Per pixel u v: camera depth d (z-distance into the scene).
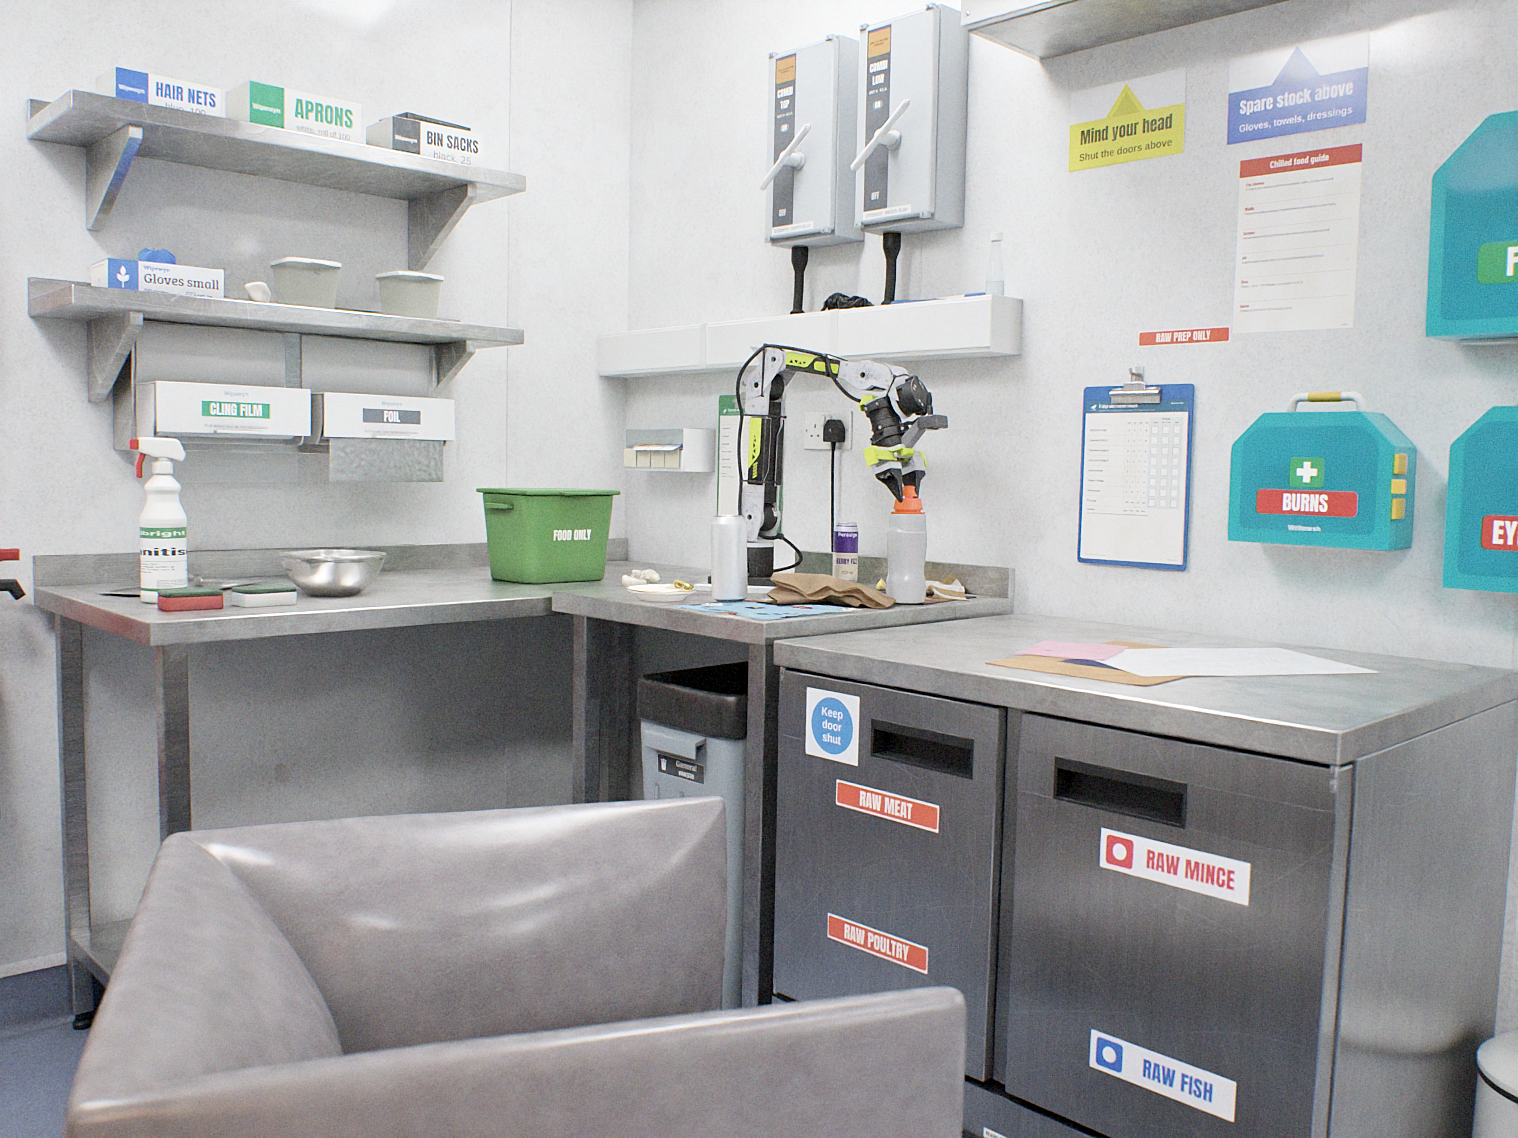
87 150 2.466
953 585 2.600
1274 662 1.884
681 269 3.263
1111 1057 1.624
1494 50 1.881
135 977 1.046
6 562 2.435
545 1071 0.939
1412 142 1.974
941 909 1.819
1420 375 1.983
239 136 2.392
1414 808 1.570
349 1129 0.888
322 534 2.880
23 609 2.462
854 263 2.835
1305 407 2.118
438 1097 0.911
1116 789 1.642
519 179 2.823
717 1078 0.983
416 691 3.073
